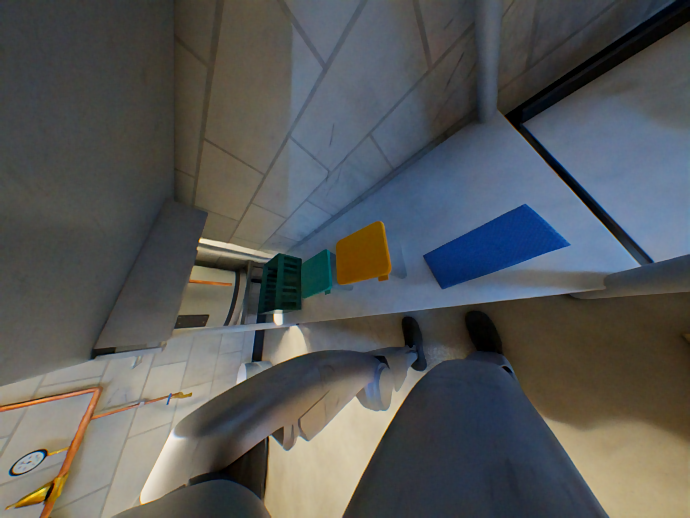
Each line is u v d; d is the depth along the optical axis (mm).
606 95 338
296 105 429
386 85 408
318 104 431
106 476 880
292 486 923
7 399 769
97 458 878
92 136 201
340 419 791
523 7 319
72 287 246
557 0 315
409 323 632
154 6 237
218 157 537
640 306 331
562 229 308
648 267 195
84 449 861
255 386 185
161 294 476
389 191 643
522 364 424
